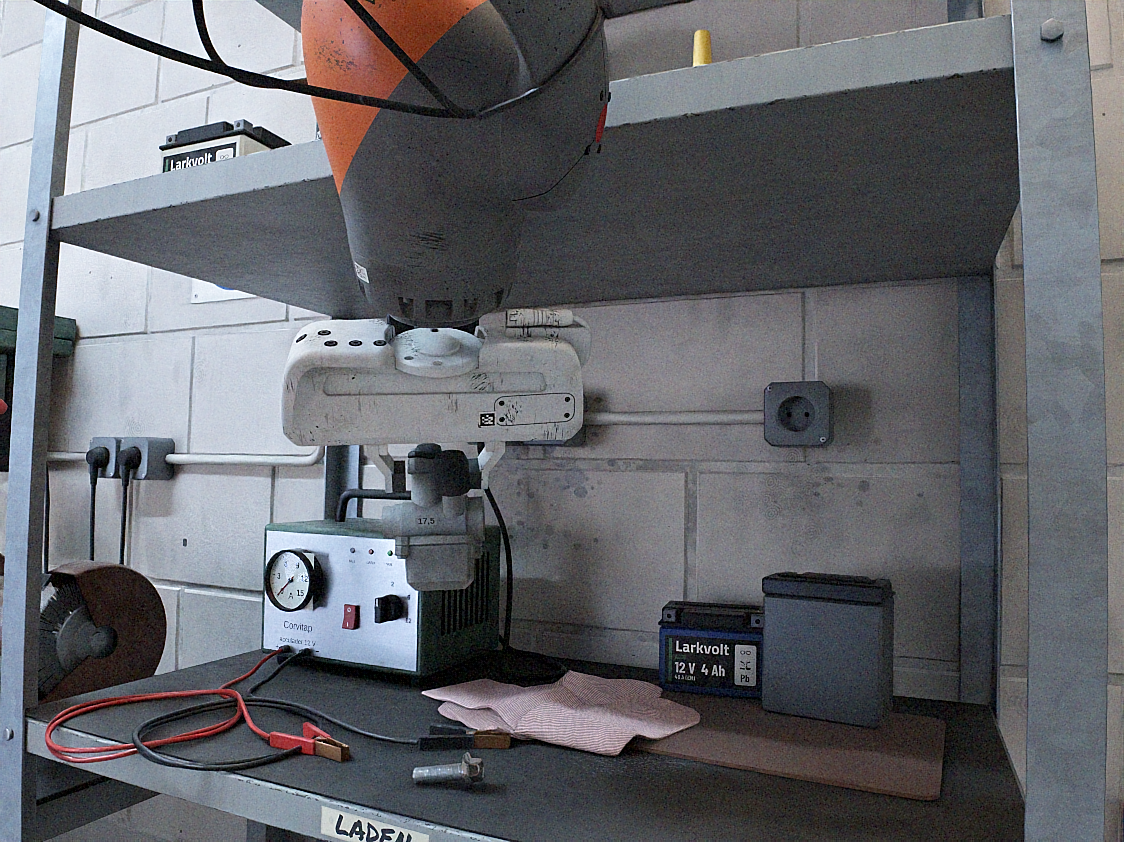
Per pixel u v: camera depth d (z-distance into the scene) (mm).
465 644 890
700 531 926
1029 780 369
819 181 563
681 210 635
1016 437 799
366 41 368
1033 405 379
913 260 764
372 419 510
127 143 1387
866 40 425
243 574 1207
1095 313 371
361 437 515
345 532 862
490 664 932
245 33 1283
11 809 676
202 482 1255
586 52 363
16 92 1545
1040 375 379
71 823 828
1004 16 398
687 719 712
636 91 479
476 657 948
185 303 1297
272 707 727
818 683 720
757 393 910
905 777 582
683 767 612
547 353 509
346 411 504
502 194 408
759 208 626
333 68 382
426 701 776
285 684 822
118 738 638
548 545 1004
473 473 557
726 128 480
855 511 858
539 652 1005
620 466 977
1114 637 752
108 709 713
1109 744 746
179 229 704
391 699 780
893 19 872
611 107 485
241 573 1209
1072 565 368
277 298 997
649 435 959
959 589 811
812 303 896
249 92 1269
